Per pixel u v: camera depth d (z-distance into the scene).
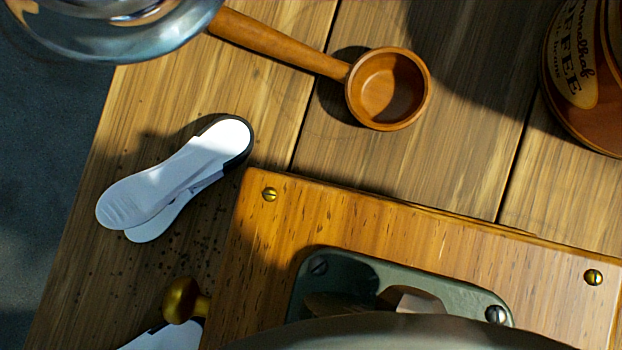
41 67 1.135
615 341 0.261
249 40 0.270
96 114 1.117
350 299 0.163
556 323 0.171
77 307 0.289
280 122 0.283
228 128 0.274
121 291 0.287
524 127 0.274
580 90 0.229
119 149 0.292
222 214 0.284
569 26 0.231
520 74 0.271
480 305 0.168
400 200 0.265
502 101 0.272
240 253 0.182
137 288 0.286
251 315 0.181
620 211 0.264
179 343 0.268
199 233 0.284
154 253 0.286
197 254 0.284
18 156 1.130
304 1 0.285
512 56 0.272
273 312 0.180
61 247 0.292
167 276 0.285
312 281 0.173
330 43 0.283
